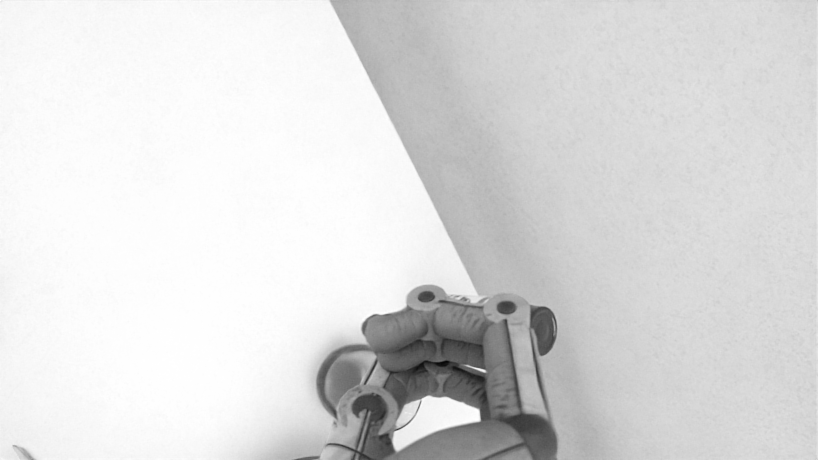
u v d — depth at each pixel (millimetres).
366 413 168
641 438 769
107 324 403
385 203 607
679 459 727
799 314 465
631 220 573
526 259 739
